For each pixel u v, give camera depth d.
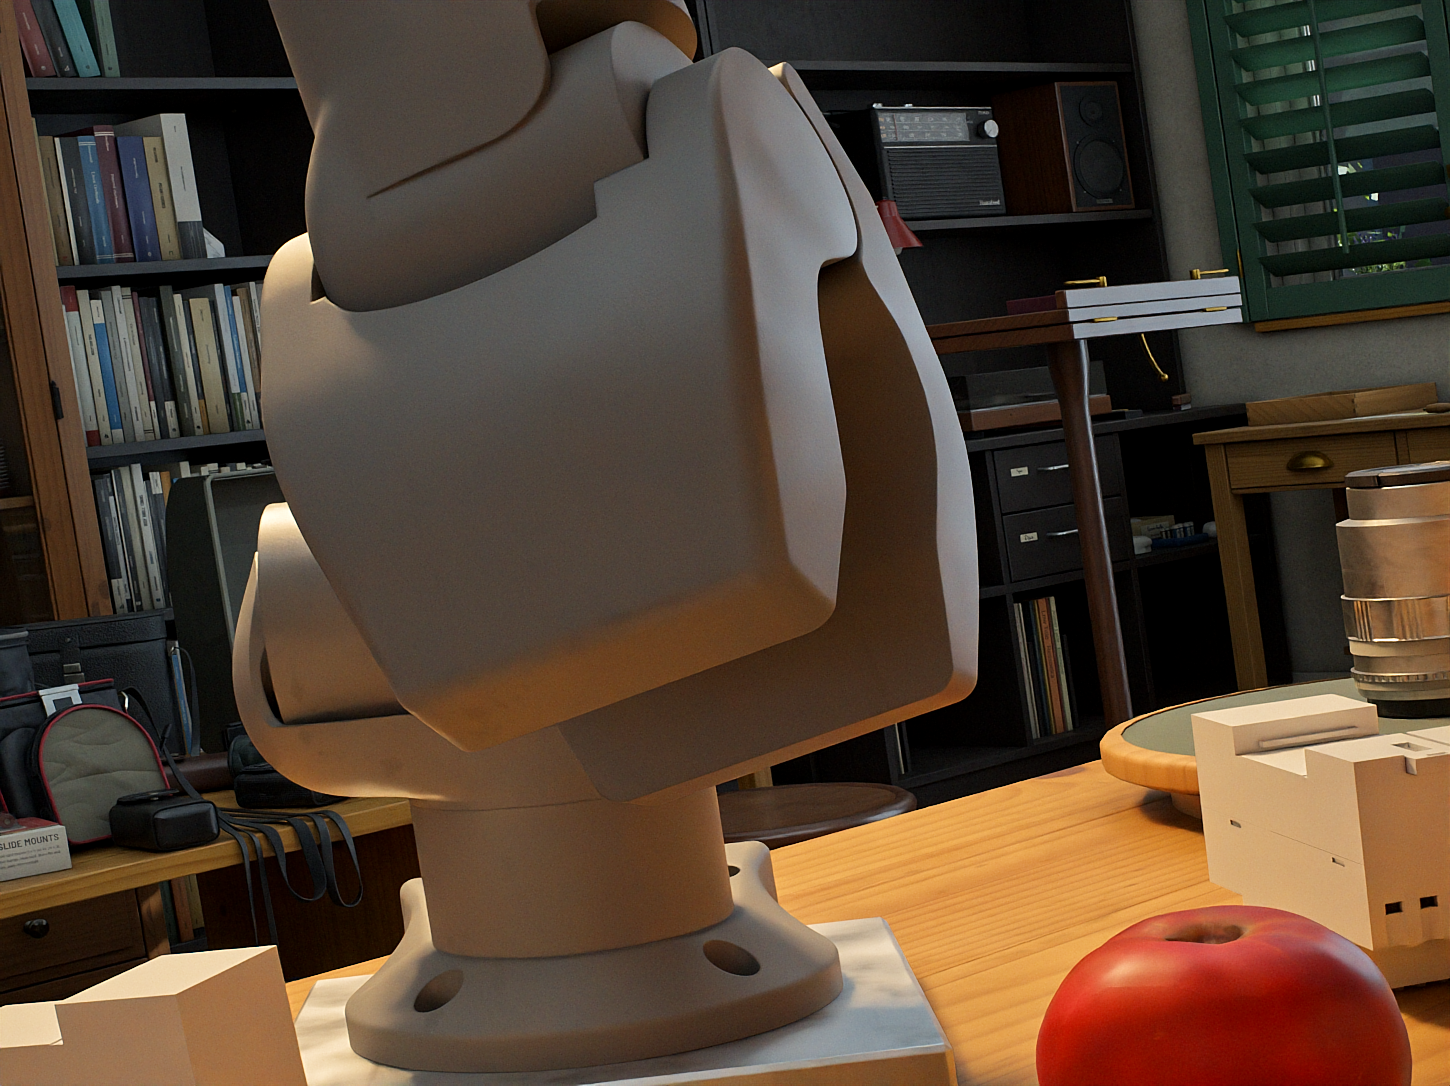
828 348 0.449
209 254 4.454
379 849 3.396
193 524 3.568
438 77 0.428
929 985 0.667
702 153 0.405
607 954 0.575
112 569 4.244
